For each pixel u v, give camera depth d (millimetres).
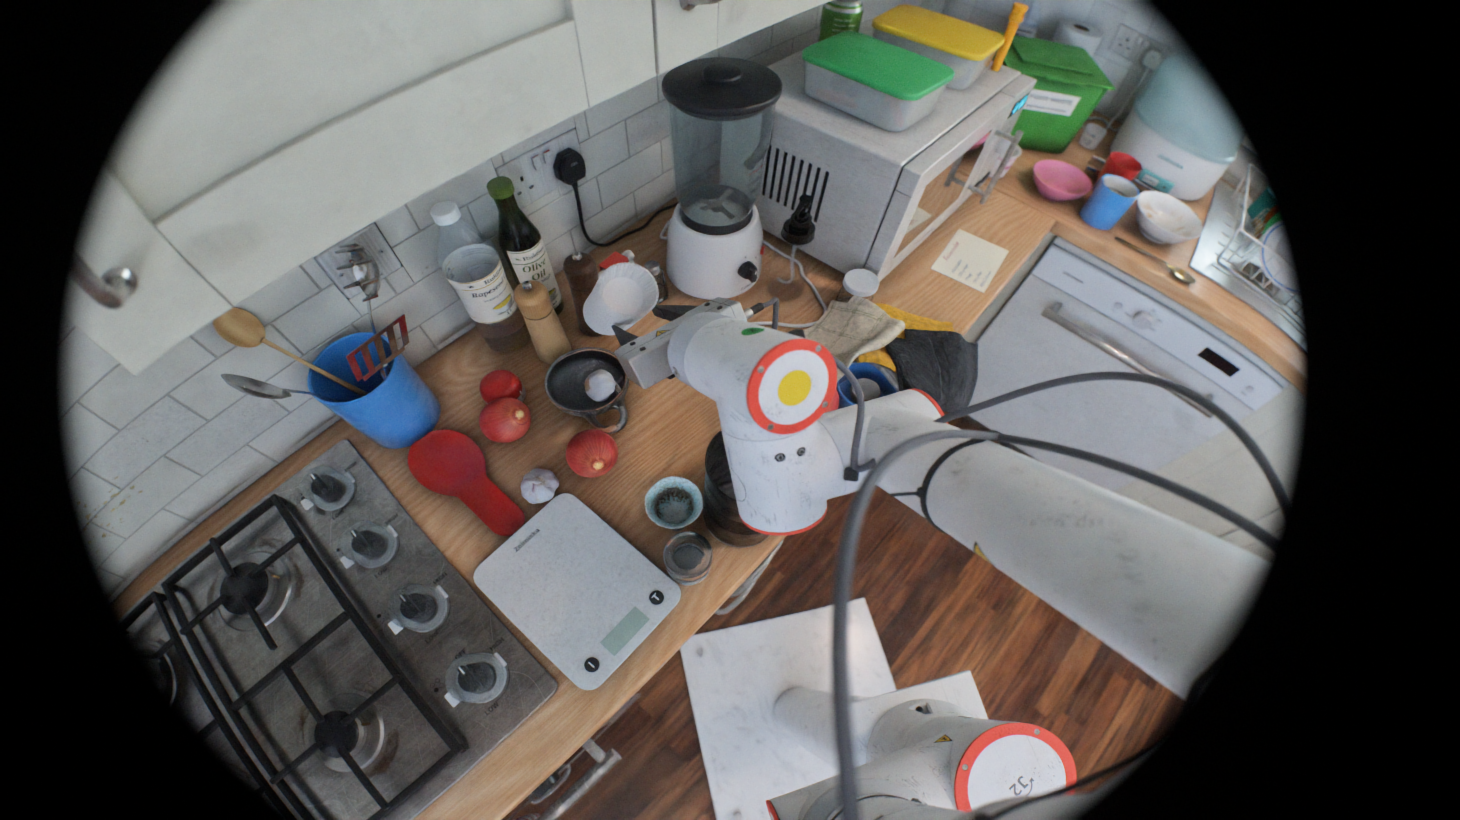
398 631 615
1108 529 239
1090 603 232
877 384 794
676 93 635
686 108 626
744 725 1291
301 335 670
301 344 678
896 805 294
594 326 720
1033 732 407
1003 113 835
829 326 875
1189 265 972
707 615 648
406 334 596
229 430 666
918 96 693
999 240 1008
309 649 598
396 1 252
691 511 702
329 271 642
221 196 245
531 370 855
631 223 1038
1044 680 1323
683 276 894
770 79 652
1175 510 1338
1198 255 984
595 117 803
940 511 346
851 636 1406
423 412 760
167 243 237
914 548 1547
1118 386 1211
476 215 762
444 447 774
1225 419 243
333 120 269
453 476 747
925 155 730
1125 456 1324
